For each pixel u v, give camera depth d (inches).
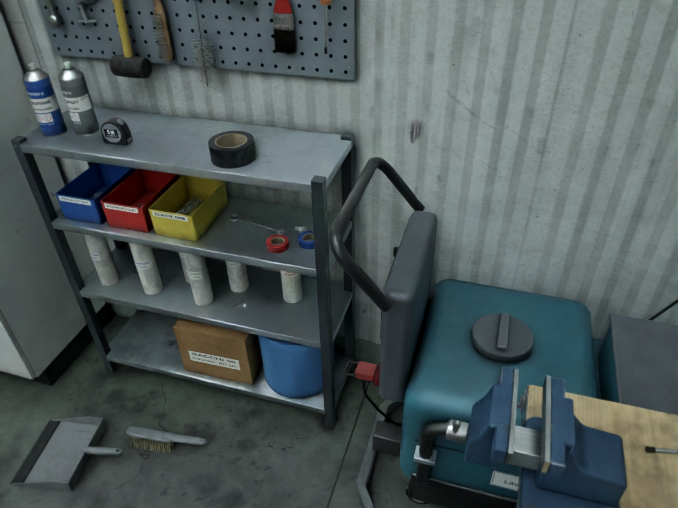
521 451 30.00
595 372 56.58
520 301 57.90
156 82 63.43
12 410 78.06
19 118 67.59
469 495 54.01
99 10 58.81
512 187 58.00
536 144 54.30
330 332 63.71
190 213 66.66
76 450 72.62
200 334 72.13
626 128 51.12
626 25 45.93
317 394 74.33
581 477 28.60
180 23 56.95
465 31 50.28
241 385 75.81
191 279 67.77
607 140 52.23
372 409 76.94
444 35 50.77
